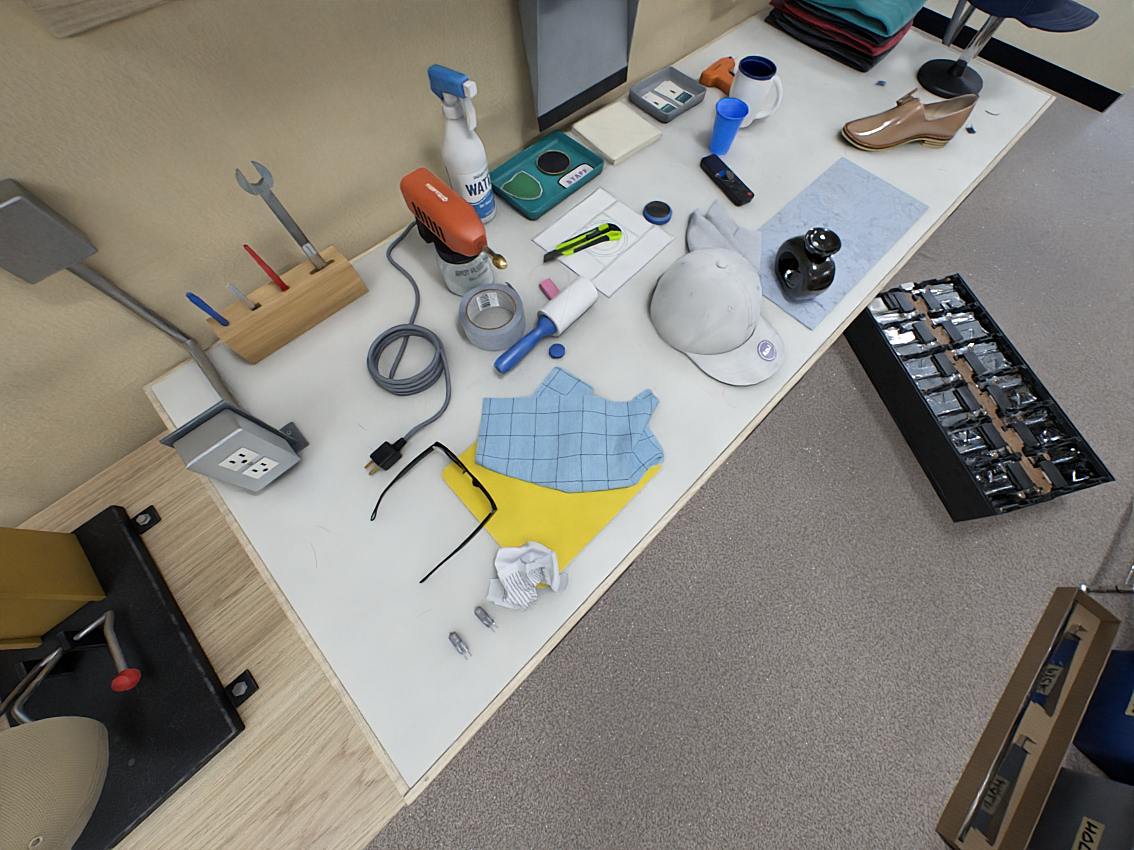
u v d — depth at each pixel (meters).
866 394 1.712
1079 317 1.891
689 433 0.655
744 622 1.370
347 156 0.680
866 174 0.894
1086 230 2.107
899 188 0.884
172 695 0.571
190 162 0.549
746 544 1.467
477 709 0.507
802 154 0.920
